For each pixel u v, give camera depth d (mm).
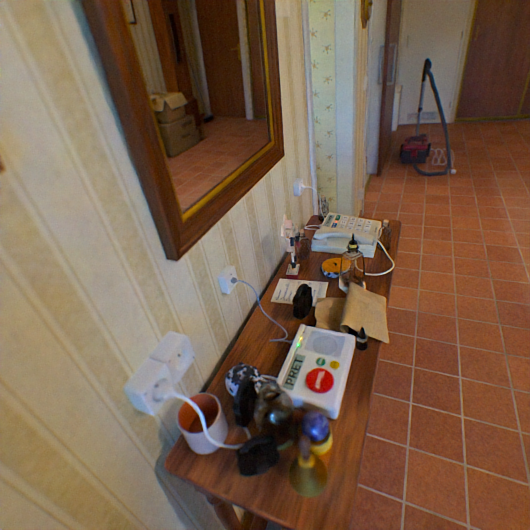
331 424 620
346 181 2253
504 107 4370
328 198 2730
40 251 388
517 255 2153
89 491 498
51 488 439
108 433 518
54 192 394
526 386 1436
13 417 383
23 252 371
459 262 2178
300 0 1021
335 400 613
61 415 439
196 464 596
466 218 2602
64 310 424
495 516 1093
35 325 393
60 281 415
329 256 1065
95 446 498
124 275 508
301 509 517
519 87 4196
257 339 819
